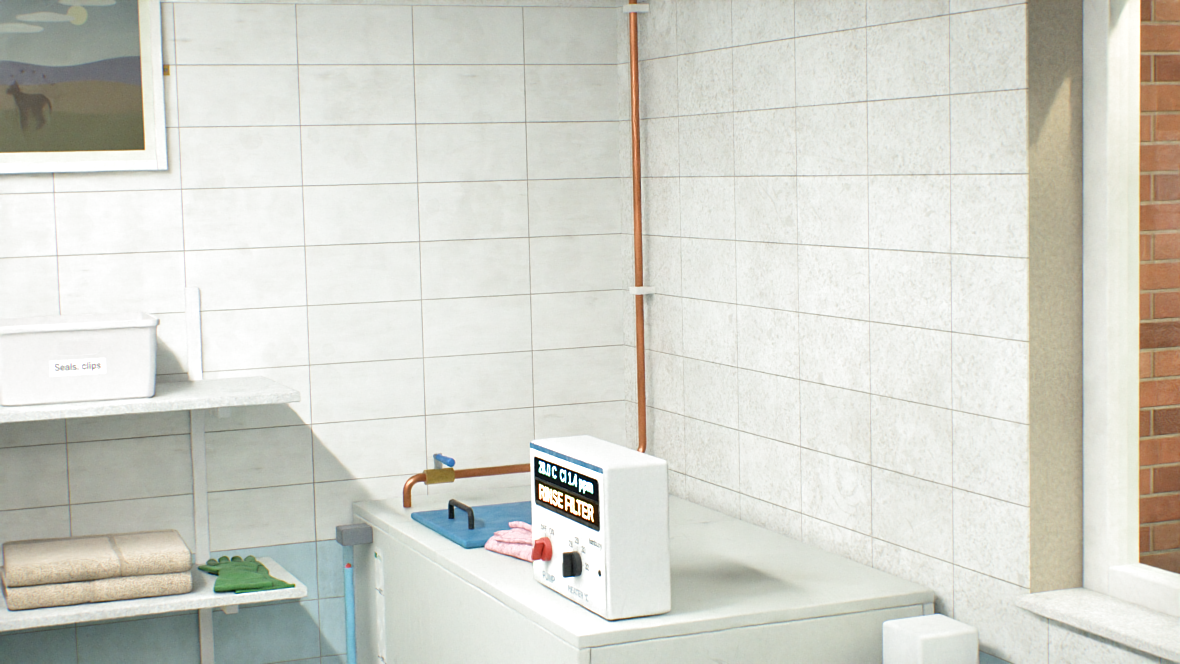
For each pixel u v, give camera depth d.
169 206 3.775
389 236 3.957
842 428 3.303
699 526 3.580
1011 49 2.778
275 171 3.853
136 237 3.754
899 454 3.132
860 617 2.963
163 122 3.739
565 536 2.981
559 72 4.078
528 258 4.082
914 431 3.085
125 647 3.805
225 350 3.840
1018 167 2.778
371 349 3.960
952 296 2.959
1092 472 2.816
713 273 3.744
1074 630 2.716
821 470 3.381
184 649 3.852
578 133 4.106
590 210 4.130
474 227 4.029
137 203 3.750
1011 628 2.861
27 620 3.405
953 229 2.946
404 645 3.630
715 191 3.715
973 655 2.848
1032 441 2.800
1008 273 2.816
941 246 2.980
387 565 3.710
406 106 3.951
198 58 3.776
